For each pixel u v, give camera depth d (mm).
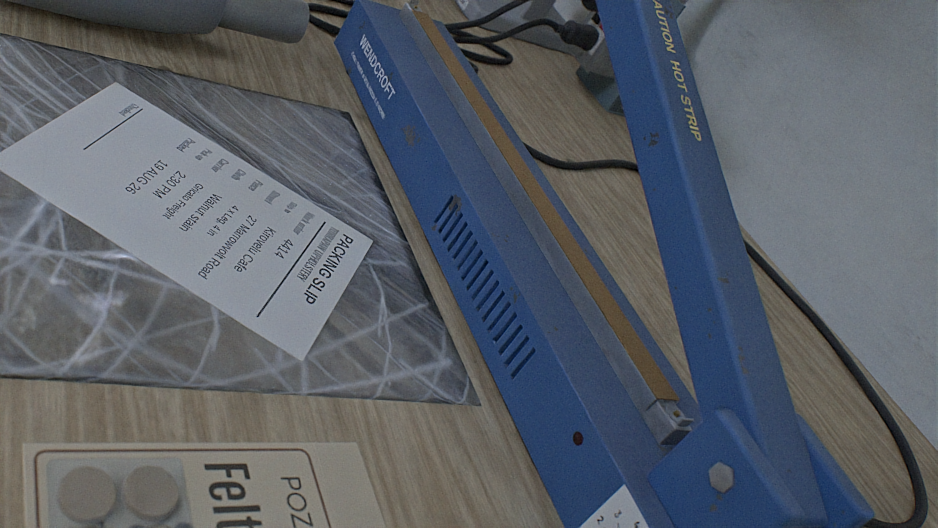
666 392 485
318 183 639
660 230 485
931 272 766
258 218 575
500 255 556
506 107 895
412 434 484
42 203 502
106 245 498
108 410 413
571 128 925
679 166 482
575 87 1028
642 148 507
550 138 881
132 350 447
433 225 627
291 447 440
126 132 587
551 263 572
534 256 572
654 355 540
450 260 601
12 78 582
